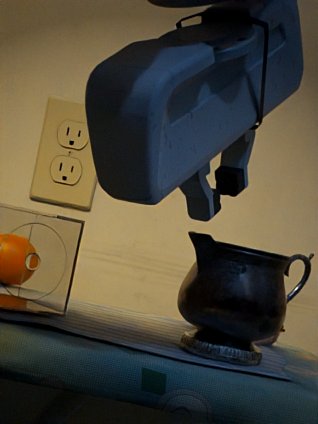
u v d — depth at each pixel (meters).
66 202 0.941
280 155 0.938
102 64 0.475
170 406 0.553
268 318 0.599
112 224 0.948
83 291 0.957
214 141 0.518
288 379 0.599
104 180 0.487
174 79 0.453
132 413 0.973
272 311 0.600
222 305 0.593
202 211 0.557
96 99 0.467
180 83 0.458
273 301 0.601
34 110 0.935
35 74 0.930
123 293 0.957
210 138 0.513
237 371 0.597
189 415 0.555
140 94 0.451
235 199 0.944
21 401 0.972
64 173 0.935
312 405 0.549
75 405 0.756
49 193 0.940
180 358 0.585
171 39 0.521
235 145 0.578
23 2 0.922
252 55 0.537
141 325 0.749
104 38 0.925
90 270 0.954
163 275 0.954
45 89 0.932
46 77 0.931
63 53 0.927
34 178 0.938
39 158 0.935
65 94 0.932
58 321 0.649
